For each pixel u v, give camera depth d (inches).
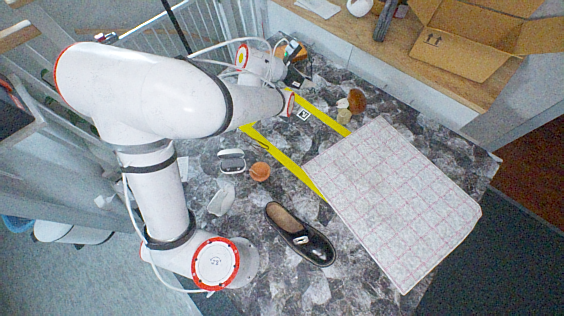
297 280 26.24
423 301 49.35
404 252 26.91
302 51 41.28
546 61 34.46
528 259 52.03
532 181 60.01
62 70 11.25
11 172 35.32
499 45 34.76
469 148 32.70
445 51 32.46
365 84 38.88
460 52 31.45
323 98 37.93
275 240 28.28
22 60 59.84
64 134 63.94
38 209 35.50
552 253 52.36
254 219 29.54
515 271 51.09
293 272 26.62
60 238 46.74
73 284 53.83
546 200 57.68
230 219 29.68
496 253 52.86
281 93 23.31
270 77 24.95
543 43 27.42
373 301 25.01
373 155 32.70
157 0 73.73
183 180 32.13
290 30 48.38
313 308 24.97
